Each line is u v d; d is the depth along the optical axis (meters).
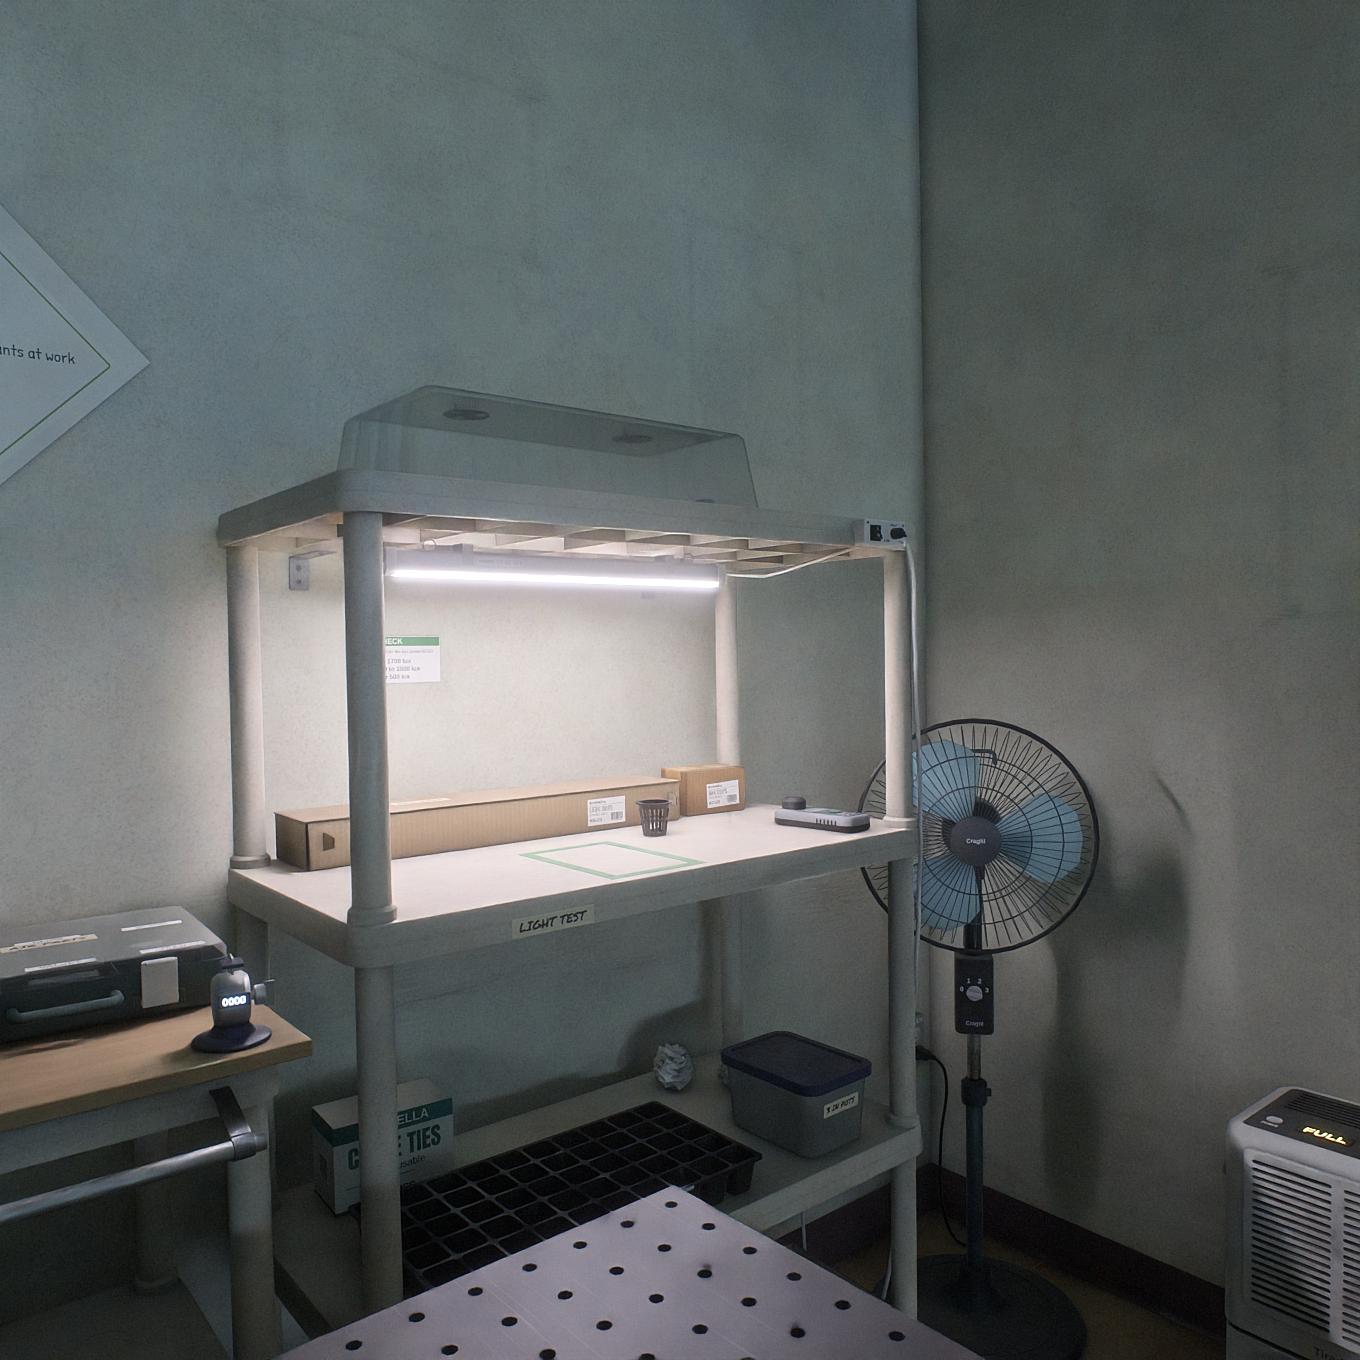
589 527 1.339
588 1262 0.900
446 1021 1.714
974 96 2.331
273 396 1.533
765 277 2.145
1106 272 2.110
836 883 2.293
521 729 1.798
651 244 1.962
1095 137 2.118
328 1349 0.789
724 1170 1.425
